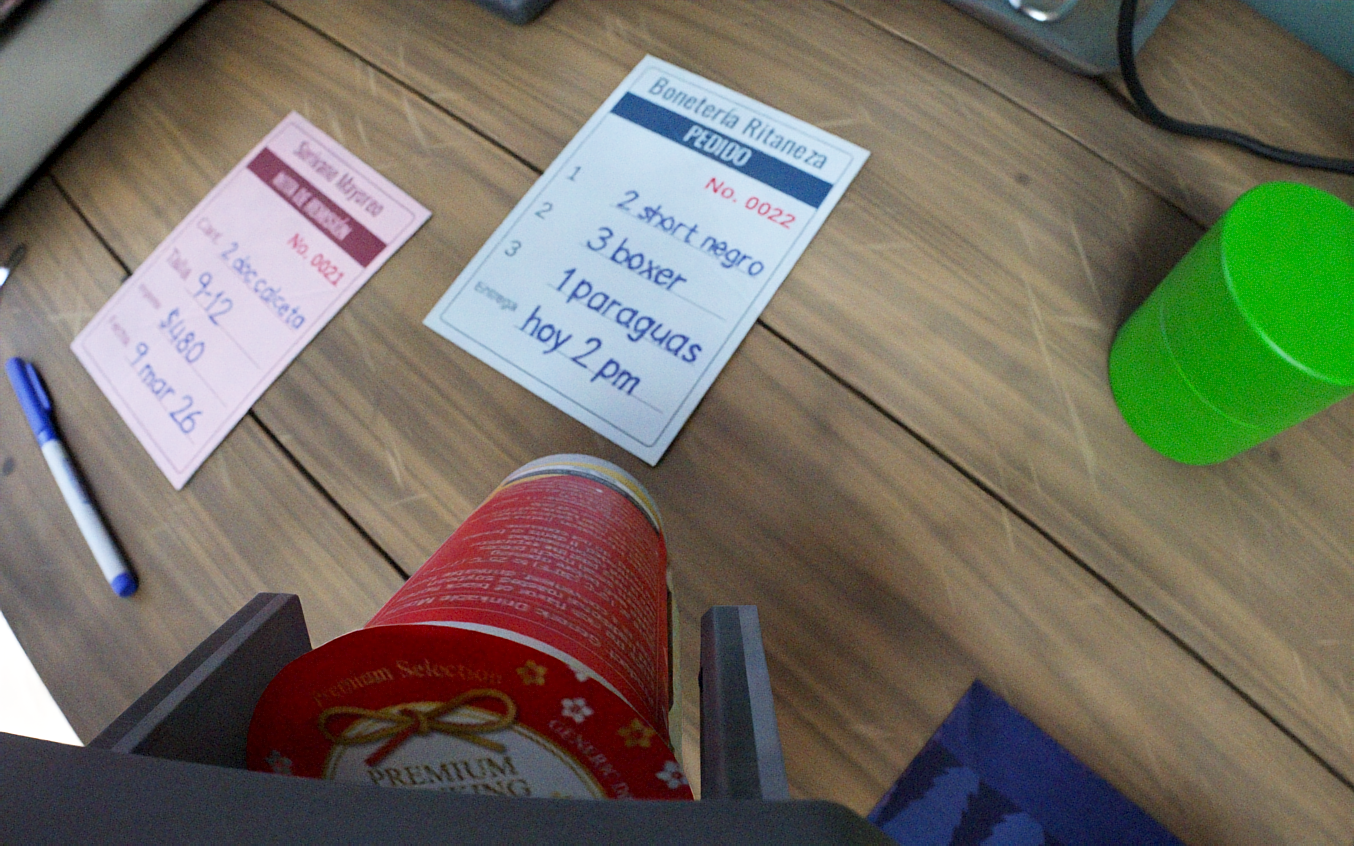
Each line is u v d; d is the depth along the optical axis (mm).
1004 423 262
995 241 282
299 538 276
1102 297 271
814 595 253
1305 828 210
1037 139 293
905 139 298
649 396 277
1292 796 213
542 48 331
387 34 346
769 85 312
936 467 260
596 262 295
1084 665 236
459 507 273
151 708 94
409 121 327
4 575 286
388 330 297
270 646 123
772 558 257
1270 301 178
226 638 115
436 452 280
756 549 259
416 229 309
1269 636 230
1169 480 250
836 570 254
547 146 314
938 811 227
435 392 287
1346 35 284
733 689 104
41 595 282
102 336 313
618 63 324
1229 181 280
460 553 141
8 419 309
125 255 326
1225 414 209
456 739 106
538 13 338
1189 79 296
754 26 323
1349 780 212
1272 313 177
